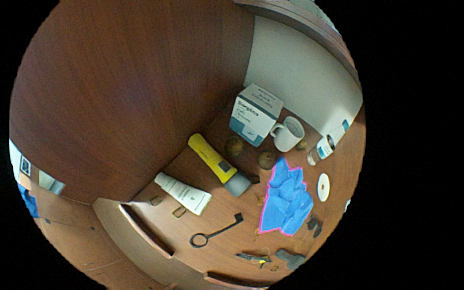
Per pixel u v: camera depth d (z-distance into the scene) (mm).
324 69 152
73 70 57
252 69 424
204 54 182
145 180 252
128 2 51
